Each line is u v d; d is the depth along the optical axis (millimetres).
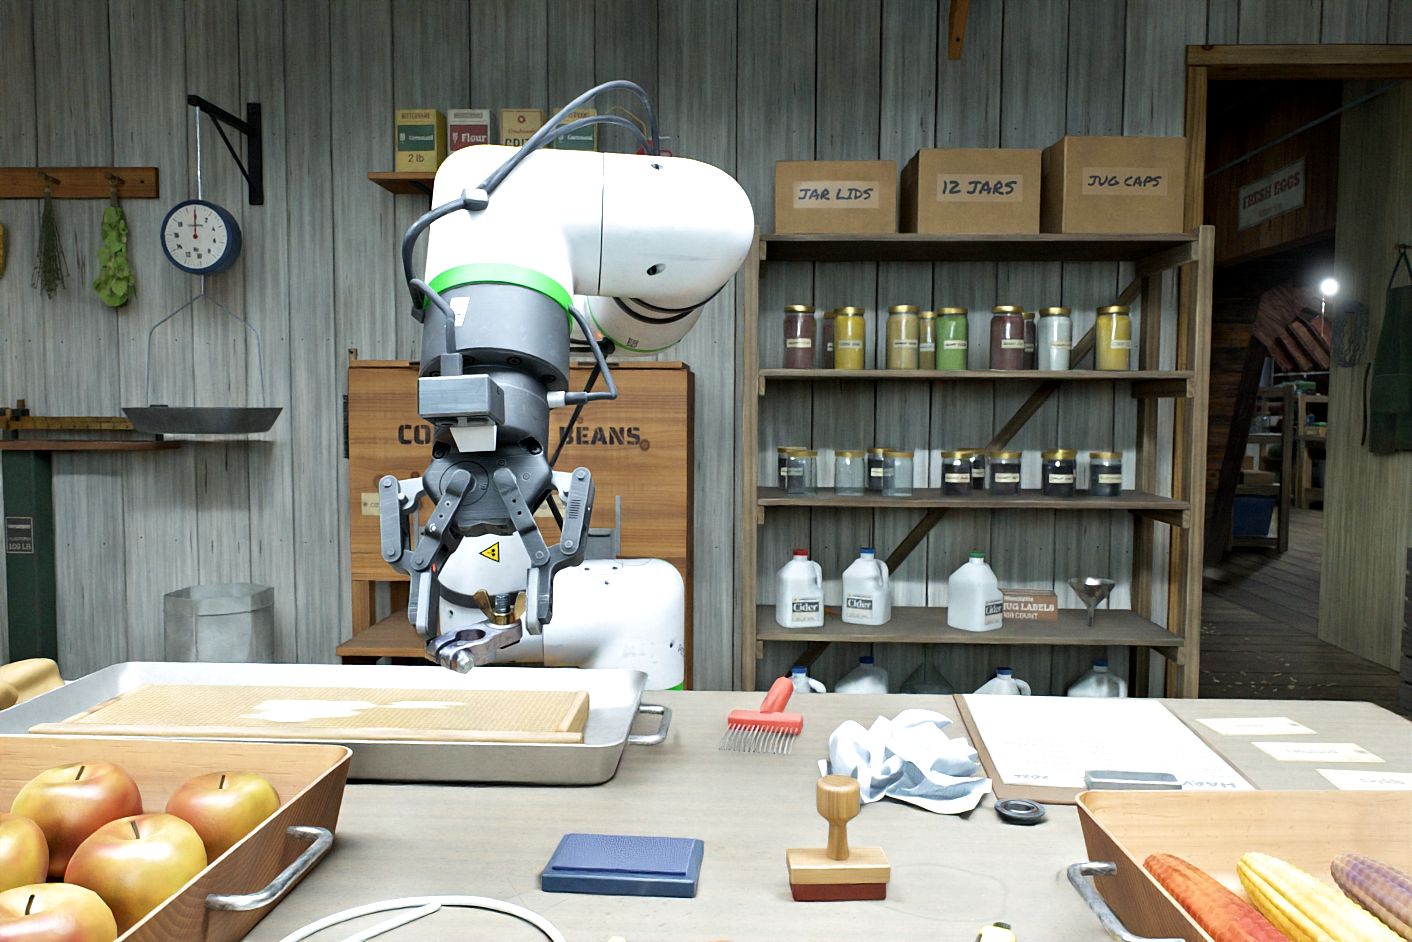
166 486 3261
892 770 836
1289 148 5323
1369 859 646
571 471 2827
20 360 3253
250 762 752
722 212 743
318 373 3220
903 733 855
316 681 1089
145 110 3189
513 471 674
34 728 905
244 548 3265
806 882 664
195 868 605
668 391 2803
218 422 2760
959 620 2847
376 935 622
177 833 609
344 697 1005
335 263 3197
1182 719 1042
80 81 3191
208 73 3174
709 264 753
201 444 3249
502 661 1325
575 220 729
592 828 779
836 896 667
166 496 3263
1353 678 4277
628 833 770
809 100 3112
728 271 767
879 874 666
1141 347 3072
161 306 3226
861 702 1108
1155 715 1048
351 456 2847
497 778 859
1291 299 7241
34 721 960
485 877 698
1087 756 926
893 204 2759
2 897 531
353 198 3182
